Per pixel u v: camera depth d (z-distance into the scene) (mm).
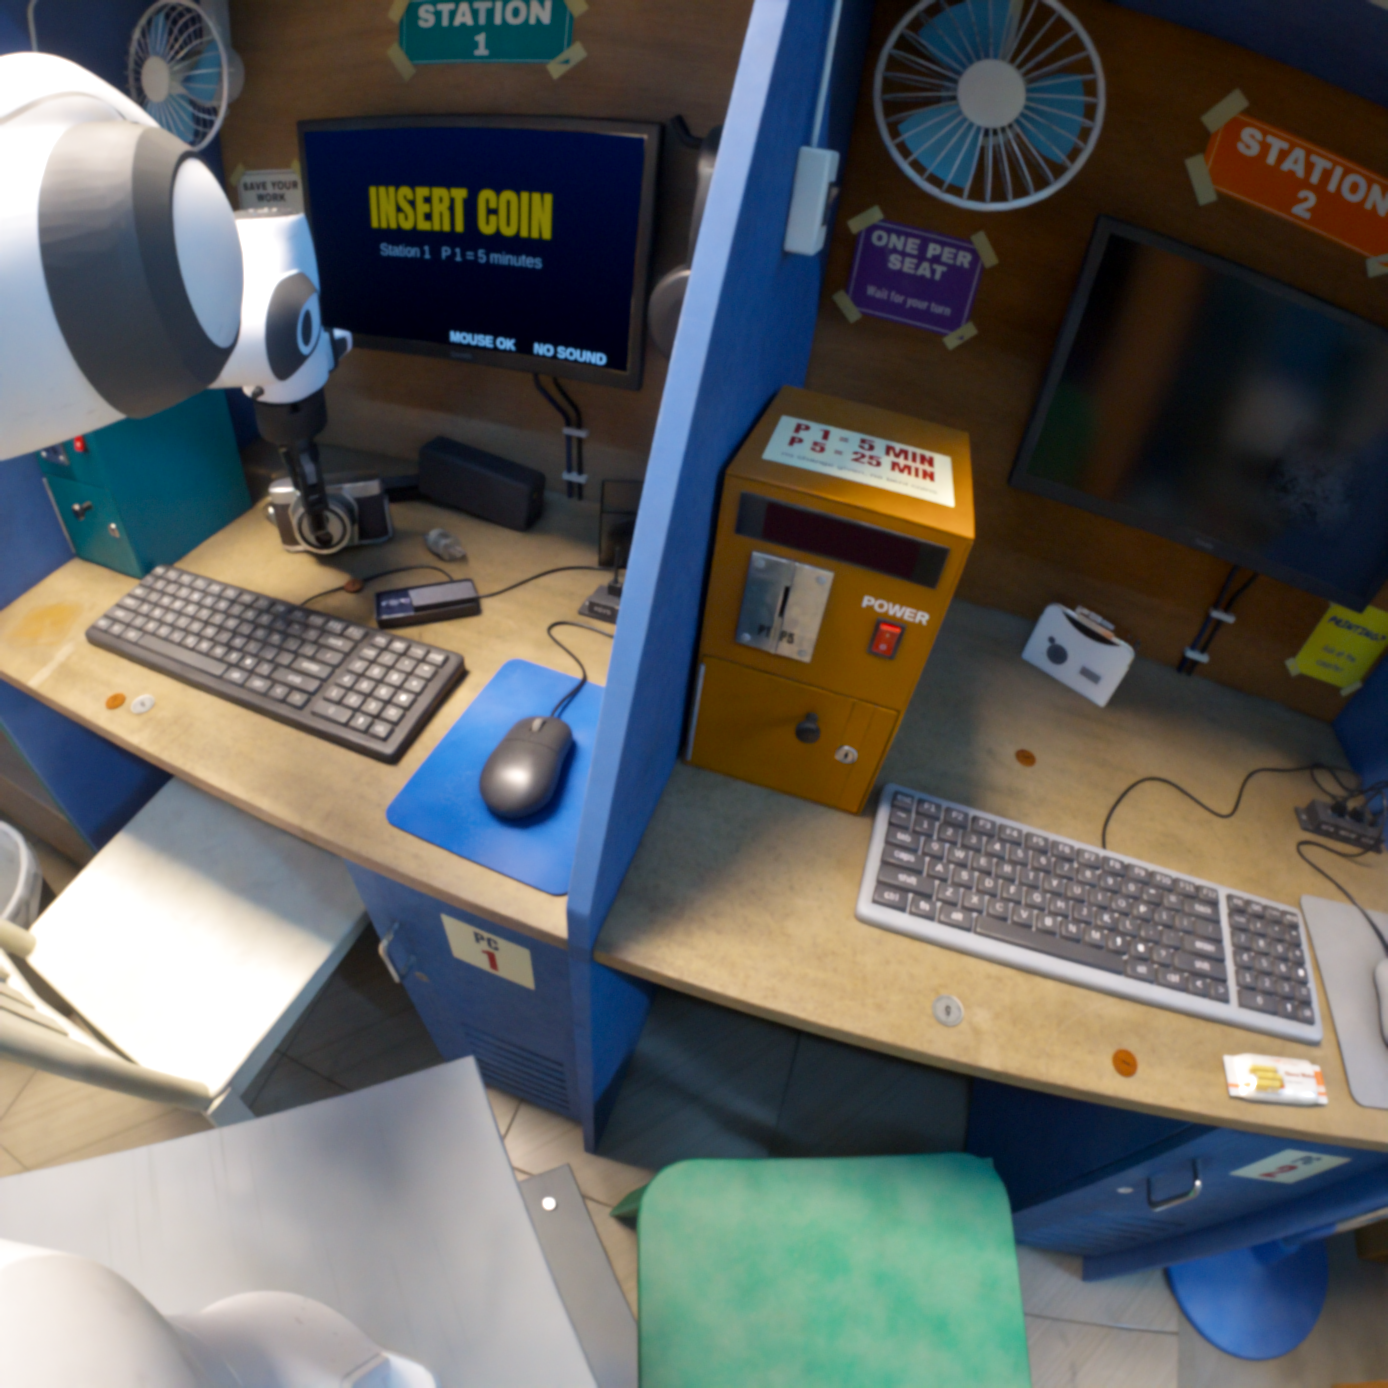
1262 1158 514
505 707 650
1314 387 507
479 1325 292
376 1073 1036
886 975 499
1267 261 520
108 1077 468
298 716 599
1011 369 680
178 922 744
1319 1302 784
